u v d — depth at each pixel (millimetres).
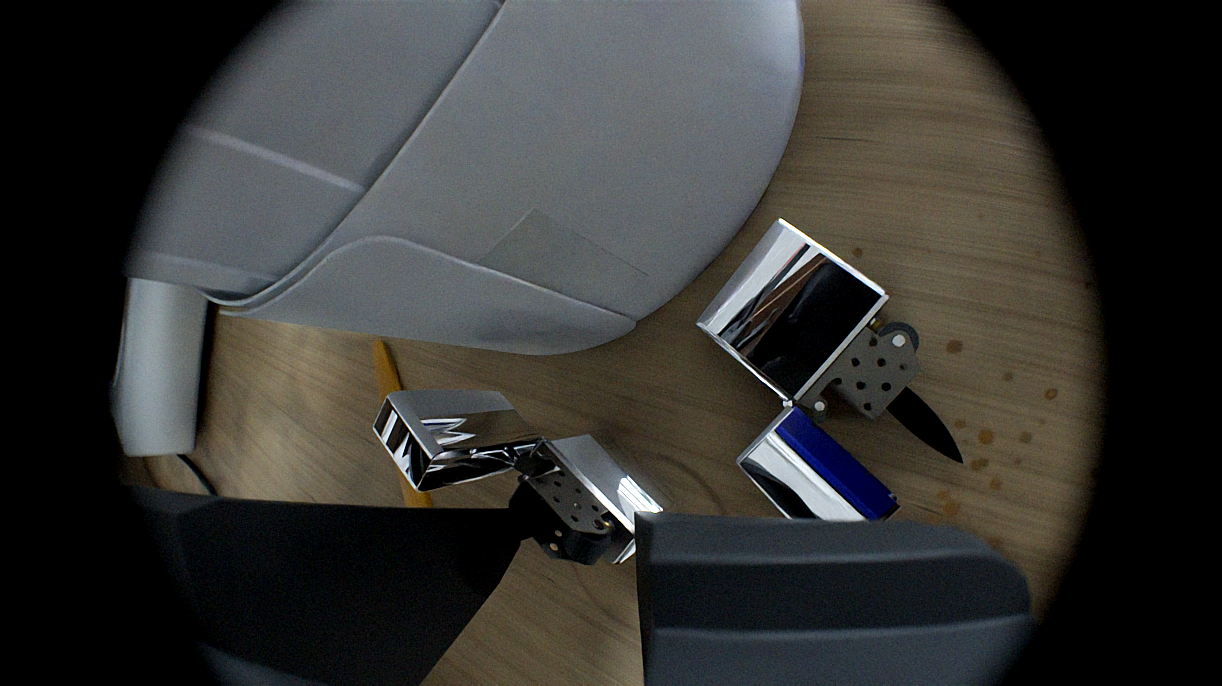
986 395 101
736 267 133
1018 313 98
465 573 88
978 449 102
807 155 123
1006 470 98
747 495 130
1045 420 94
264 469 283
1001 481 99
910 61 108
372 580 65
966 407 103
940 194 106
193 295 314
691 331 139
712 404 136
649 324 146
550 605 163
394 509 71
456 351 190
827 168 120
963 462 103
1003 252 99
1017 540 96
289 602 52
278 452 272
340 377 234
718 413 135
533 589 167
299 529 54
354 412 227
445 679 192
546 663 164
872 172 115
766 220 129
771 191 128
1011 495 97
